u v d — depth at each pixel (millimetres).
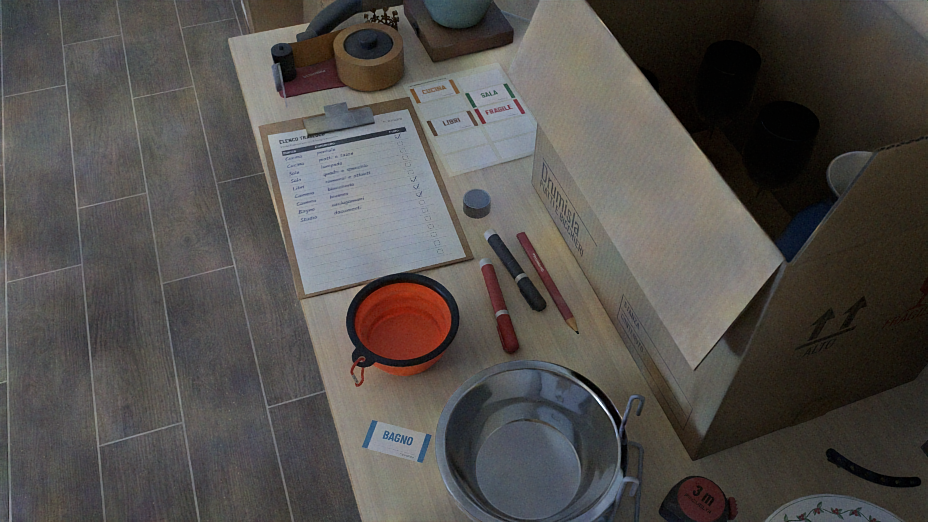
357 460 948
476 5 1326
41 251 2124
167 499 1731
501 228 1162
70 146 2355
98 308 2020
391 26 1374
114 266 2098
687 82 1170
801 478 942
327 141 1256
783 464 953
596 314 1075
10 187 2256
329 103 1314
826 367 883
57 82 2519
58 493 1735
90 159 2325
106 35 2660
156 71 2557
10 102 2462
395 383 1010
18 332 1975
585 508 870
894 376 982
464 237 1146
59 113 2436
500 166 1235
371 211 1172
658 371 972
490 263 1105
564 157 943
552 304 1084
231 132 2398
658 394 989
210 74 2552
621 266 992
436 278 1107
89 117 2428
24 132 2386
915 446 969
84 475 1760
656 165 811
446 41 1364
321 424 1840
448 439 903
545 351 1040
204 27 2692
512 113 1303
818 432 978
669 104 1190
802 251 667
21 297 2036
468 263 1123
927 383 1020
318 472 1772
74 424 1832
